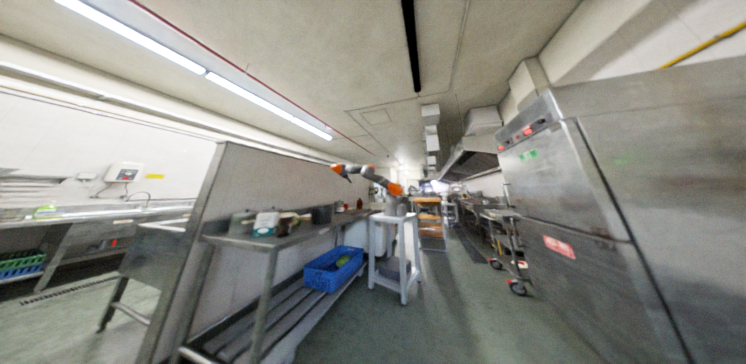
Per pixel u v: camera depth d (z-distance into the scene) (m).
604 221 0.606
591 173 0.653
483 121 2.758
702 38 0.751
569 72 1.423
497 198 2.555
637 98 0.677
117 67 1.890
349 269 1.367
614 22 1.071
